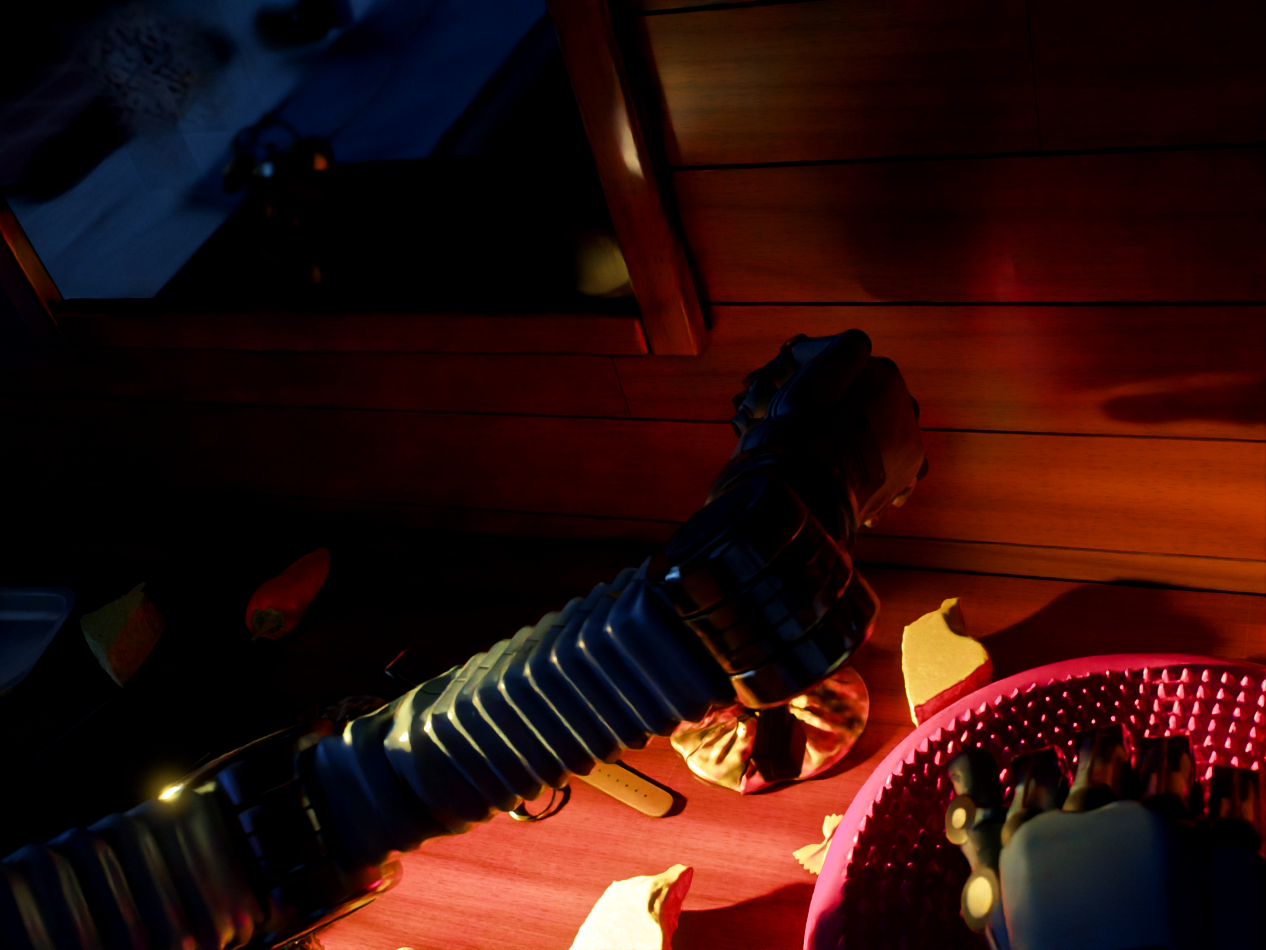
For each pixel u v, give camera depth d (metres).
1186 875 0.474
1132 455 0.837
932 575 0.942
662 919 0.771
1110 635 0.871
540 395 0.970
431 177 0.865
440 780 0.666
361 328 0.955
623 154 0.794
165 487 1.194
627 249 0.836
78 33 0.886
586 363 0.937
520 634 0.668
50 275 1.046
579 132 0.807
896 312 0.828
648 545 1.032
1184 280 0.752
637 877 0.792
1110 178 0.729
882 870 0.738
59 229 1.010
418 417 1.027
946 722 0.796
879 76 0.737
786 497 0.567
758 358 0.885
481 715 0.640
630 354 0.889
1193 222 0.730
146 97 0.900
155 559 1.163
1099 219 0.746
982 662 0.840
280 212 0.926
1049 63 0.702
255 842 0.686
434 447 1.042
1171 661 0.797
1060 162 0.733
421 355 0.985
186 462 1.158
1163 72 0.686
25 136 0.961
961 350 0.829
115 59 0.889
